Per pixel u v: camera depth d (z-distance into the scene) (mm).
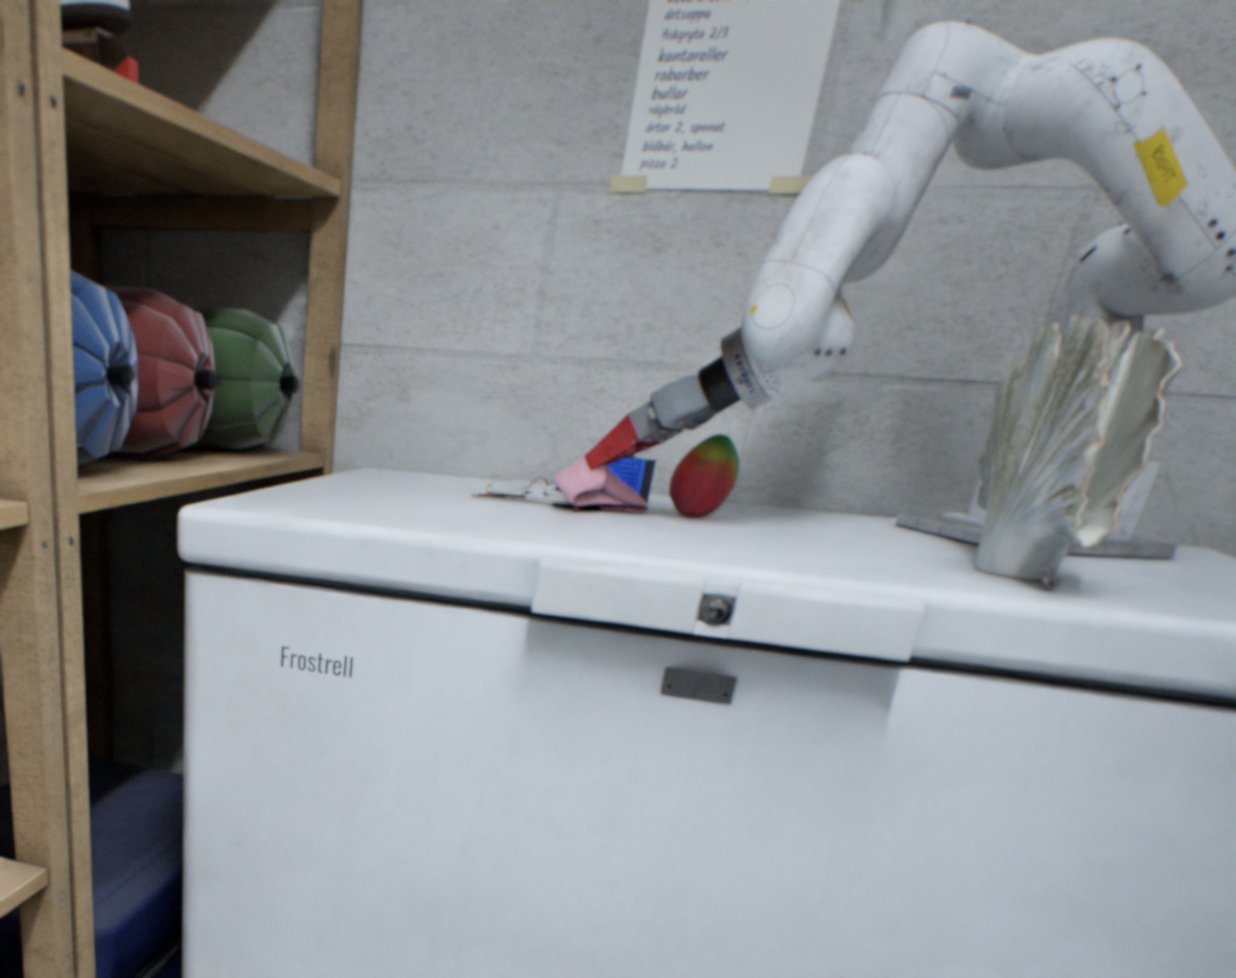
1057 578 877
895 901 957
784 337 979
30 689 1022
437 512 1113
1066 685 858
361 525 1003
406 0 1355
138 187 1459
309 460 1528
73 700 1074
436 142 1406
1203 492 1265
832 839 956
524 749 1026
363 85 1410
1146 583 944
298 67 1429
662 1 1261
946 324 1289
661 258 1367
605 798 1016
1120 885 886
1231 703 824
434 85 1381
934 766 901
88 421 1076
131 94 954
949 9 1178
